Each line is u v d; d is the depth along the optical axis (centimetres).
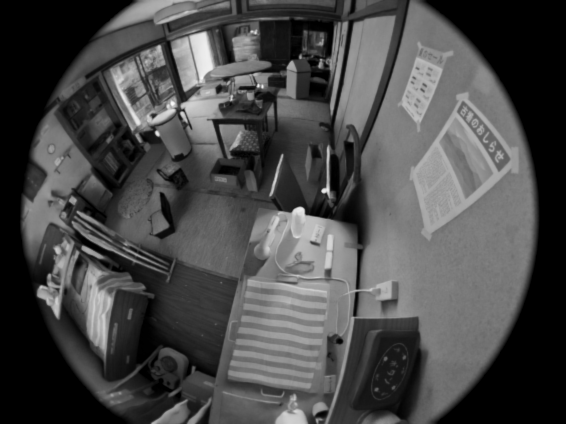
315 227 78.7
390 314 39.6
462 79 14.2
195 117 283.9
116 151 172.0
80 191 128.2
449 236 24.8
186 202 183.8
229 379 46.2
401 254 43.1
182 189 193.3
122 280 109.6
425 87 29.2
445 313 19.8
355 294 70.5
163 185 198.1
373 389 17.4
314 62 295.2
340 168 157.6
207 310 129.1
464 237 20.2
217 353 110.4
